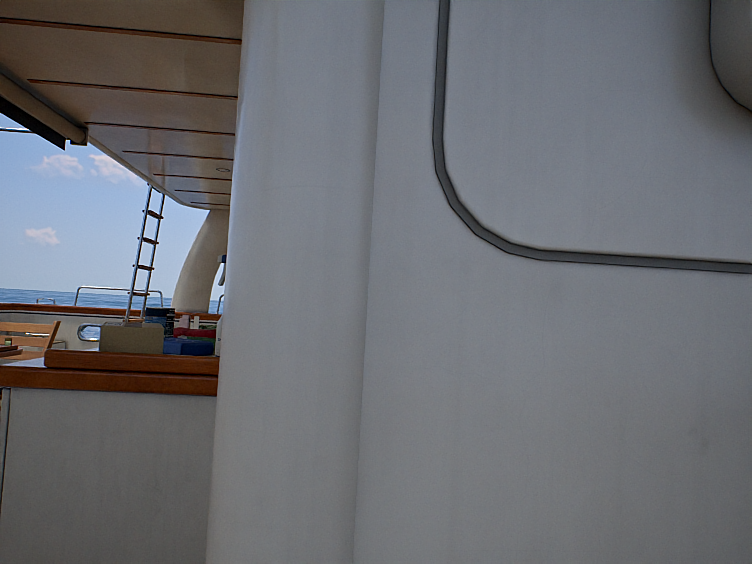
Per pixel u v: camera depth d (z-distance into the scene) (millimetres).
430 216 362
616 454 365
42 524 1031
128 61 2478
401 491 353
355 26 349
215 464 355
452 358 359
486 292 363
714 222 371
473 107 362
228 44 2259
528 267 366
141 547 1043
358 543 349
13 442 1034
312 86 339
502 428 360
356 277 348
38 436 1038
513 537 357
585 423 364
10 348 2719
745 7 342
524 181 362
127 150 4000
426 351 358
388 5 366
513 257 365
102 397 1050
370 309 356
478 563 355
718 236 371
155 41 2269
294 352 331
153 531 1046
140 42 2285
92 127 3493
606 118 369
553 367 364
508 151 362
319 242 336
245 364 338
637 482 365
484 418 359
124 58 2448
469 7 365
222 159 4080
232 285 352
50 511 1033
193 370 1051
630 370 368
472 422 358
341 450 340
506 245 363
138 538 1043
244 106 358
